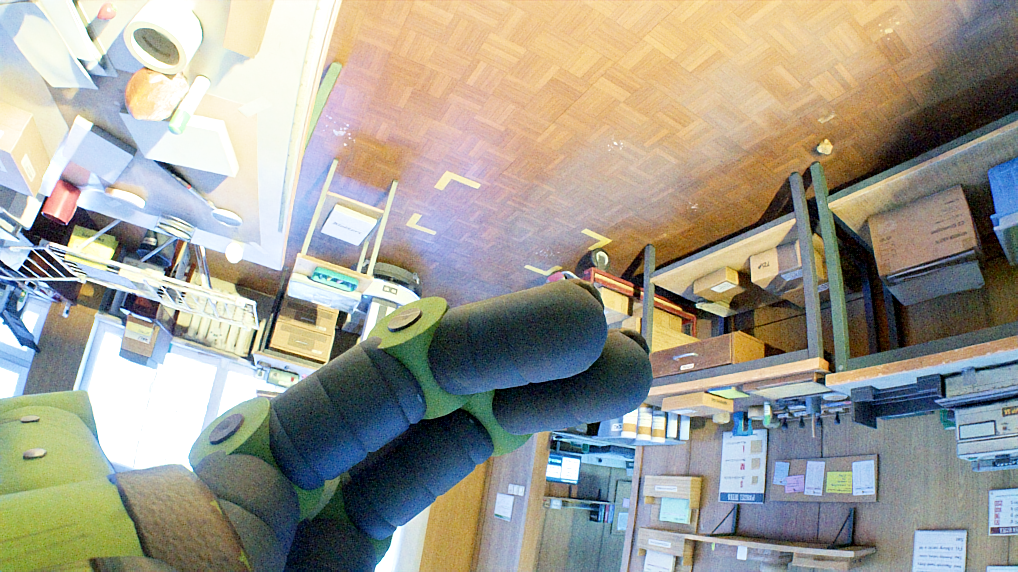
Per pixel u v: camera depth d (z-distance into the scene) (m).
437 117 1.737
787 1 0.993
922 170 1.134
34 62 0.515
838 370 1.277
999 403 0.880
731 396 1.762
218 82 0.609
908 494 1.374
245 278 3.941
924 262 1.205
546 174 1.981
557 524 4.875
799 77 1.215
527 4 1.206
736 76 1.288
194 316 3.796
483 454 0.081
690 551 2.225
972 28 0.817
